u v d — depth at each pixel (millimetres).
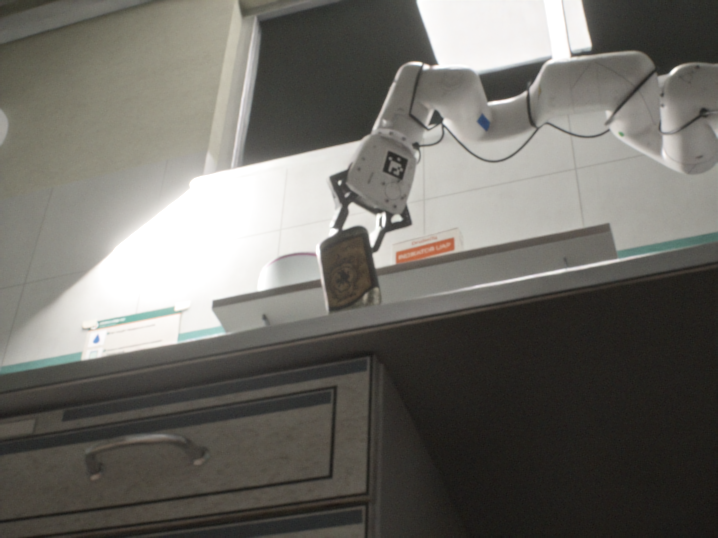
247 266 2310
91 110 2857
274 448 1053
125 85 2882
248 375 1121
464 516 1317
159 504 1051
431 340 1080
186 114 2716
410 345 1087
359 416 1047
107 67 2966
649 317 1048
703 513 1305
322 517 988
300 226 2338
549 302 1036
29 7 3327
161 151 2651
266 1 3016
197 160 2586
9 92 3044
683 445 1201
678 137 1648
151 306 2321
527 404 1152
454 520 1282
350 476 1007
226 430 1085
